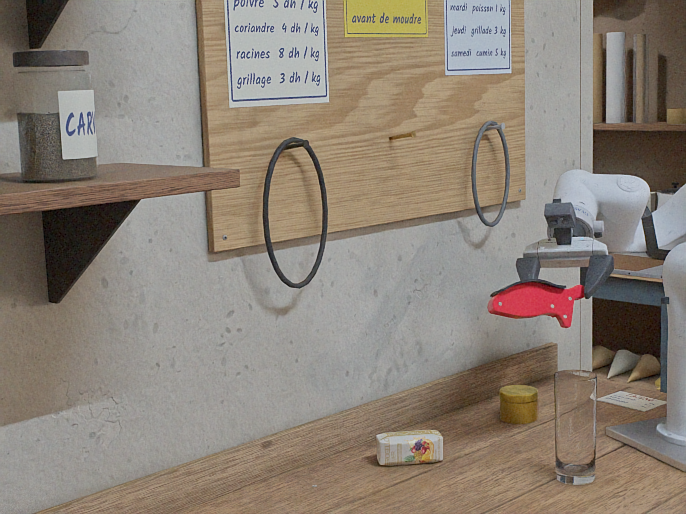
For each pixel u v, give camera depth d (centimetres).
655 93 374.8
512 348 217.0
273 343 172.0
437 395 198.6
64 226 137.9
